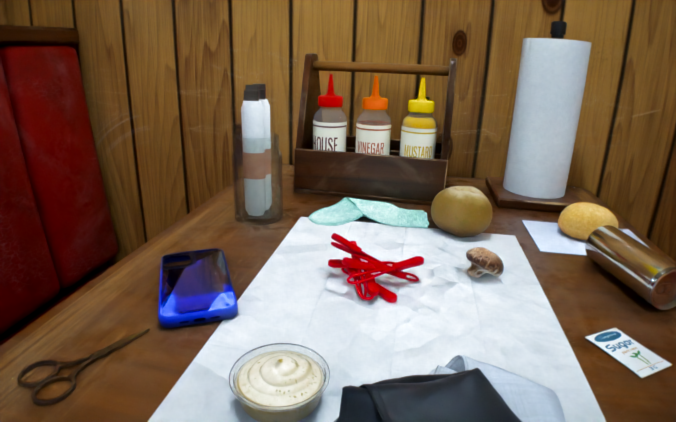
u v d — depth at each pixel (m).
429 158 0.748
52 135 0.938
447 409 0.266
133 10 0.976
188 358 0.367
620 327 0.422
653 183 0.900
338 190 0.801
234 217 0.690
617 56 0.832
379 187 0.781
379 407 0.272
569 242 0.627
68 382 0.329
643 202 0.918
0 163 0.807
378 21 0.895
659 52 0.812
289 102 0.987
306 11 0.913
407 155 0.768
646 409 0.314
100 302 0.443
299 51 0.945
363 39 0.913
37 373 0.336
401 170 0.761
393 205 0.741
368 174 0.777
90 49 1.027
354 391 0.284
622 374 0.354
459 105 0.924
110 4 0.980
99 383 0.331
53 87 0.934
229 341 0.389
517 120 0.773
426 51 0.898
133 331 0.399
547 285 0.505
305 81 0.795
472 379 0.280
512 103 0.902
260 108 0.614
